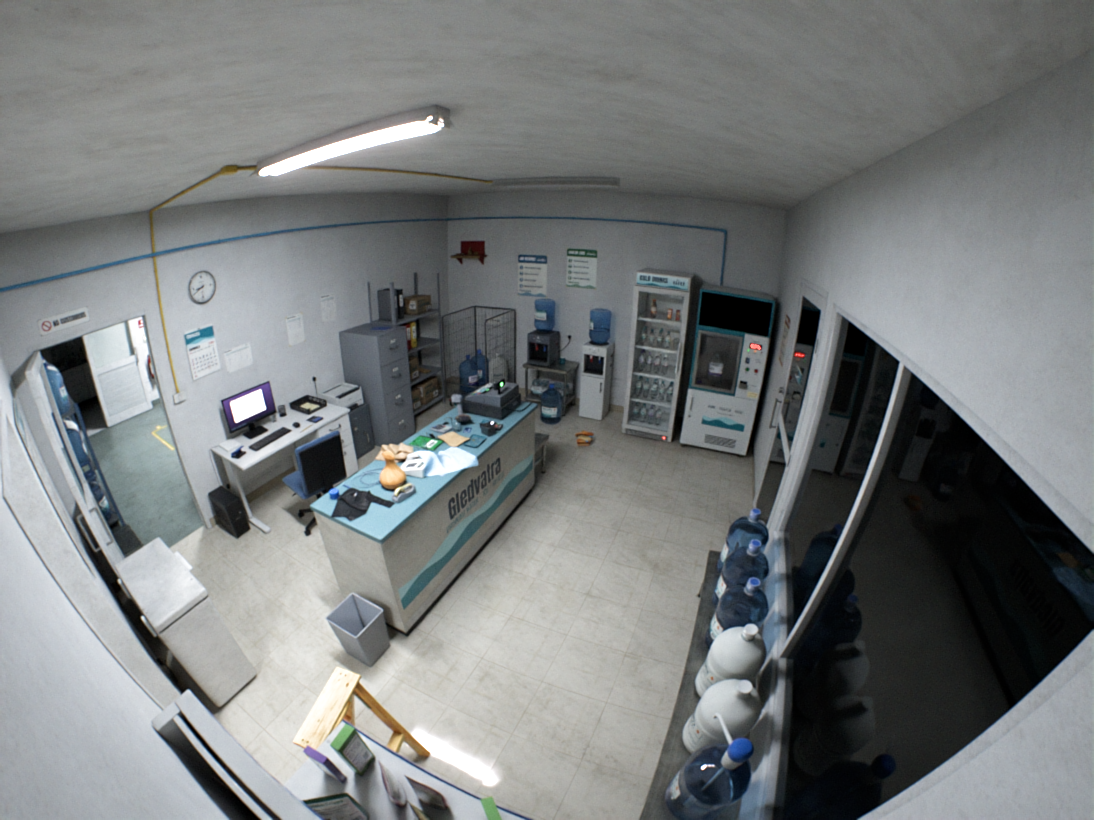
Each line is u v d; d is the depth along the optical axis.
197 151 1.188
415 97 1.154
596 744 1.876
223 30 0.462
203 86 0.662
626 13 0.600
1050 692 0.273
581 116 1.470
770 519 2.880
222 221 2.806
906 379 1.103
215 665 1.690
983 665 0.445
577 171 3.181
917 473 0.952
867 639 0.966
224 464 3.195
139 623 2.045
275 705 1.844
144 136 0.828
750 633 1.565
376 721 1.906
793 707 1.321
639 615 2.766
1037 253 0.422
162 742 0.394
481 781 1.648
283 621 2.453
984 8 0.270
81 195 1.161
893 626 0.842
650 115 1.368
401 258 5.154
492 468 3.254
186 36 0.435
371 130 1.373
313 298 4.028
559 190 5.045
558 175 3.497
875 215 1.330
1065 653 0.289
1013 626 0.408
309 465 3.037
